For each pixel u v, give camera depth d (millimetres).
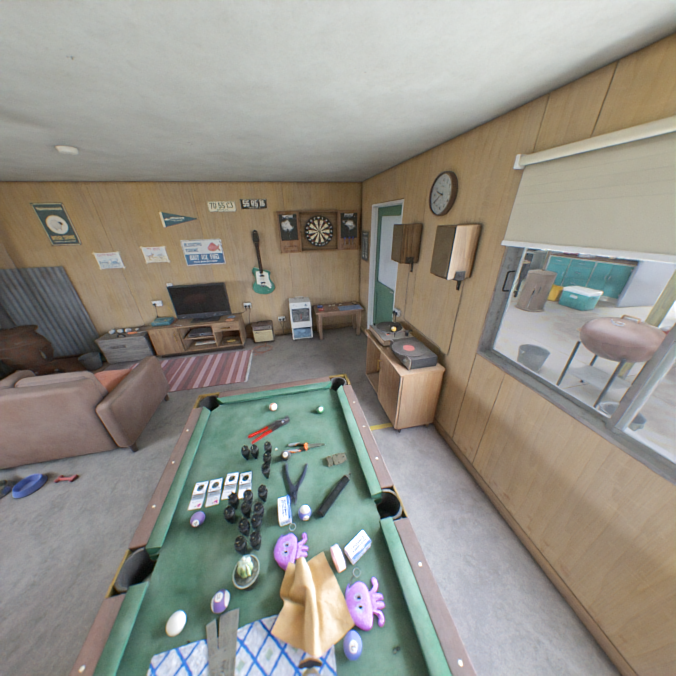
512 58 843
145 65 827
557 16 668
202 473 1137
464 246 1551
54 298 3351
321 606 727
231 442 1293
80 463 2079
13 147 1629
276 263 3793
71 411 1828
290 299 3943
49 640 1192
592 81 937
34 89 952
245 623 709
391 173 2629
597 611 1133
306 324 3974
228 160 2125
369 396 2769
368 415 2502
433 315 2161
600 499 1070
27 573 1426
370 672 627
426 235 2126
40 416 1795
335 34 711
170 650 667
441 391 2175
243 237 3537
